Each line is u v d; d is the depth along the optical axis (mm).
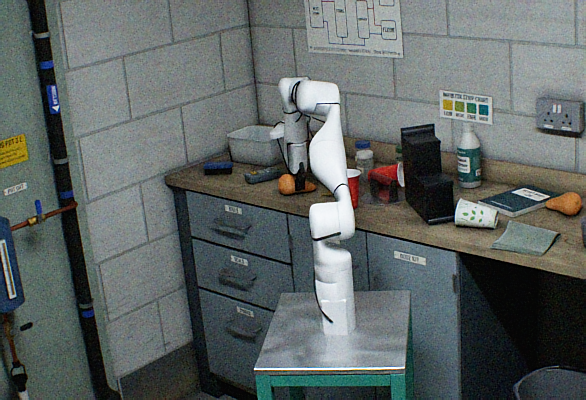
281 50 3488
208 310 3433
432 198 2683
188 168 3419
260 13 3504
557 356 3032
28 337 2998
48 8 2863
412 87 3138
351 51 3263
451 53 2993
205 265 3364
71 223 2976
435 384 2785
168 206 3400
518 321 2942
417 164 2747
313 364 2204
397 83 3175
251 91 3624
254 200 3071
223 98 3519
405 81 3150
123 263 3283
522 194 2820
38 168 2933
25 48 2825
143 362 3422
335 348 2271
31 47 2841
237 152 3415
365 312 2443
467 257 2635
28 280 2968
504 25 2830
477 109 2986
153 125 3288
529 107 2859
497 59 2885
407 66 3125
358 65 3264
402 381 2166
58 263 3048
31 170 2914
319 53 3367
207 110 3468
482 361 2805
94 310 3190
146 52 3211
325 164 2352
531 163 2913
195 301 3509
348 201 2273
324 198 2983
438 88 3068
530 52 2799
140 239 3325
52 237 3014
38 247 2979
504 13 2817
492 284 2771
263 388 2220
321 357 2234
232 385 3514
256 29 3542
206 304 3430
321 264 2279
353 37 3238
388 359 2197
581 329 2939
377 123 3286
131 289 3328
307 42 3390
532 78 2822
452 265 2610
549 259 2386
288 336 2351
